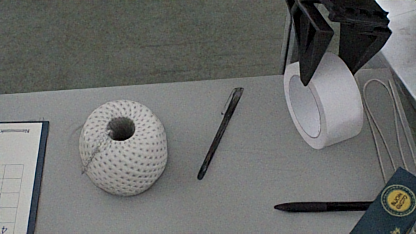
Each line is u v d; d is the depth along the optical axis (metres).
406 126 0.861
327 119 0.762
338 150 0.839
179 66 2.029
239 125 0.859
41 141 0.838
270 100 0.884
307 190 0.804
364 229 0.563
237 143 0.843
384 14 0.747
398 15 1.012
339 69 0.775
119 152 0.731
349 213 0.787
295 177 0.815
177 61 2.041
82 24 2.127
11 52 2.055
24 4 2.177
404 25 0.999
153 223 0.776
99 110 0.764
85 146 0.744
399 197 0.582
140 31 2.112
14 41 2.081
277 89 0.895
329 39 0.728
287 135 0.851
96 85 1.982
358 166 0.825
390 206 0.577
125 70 2.017
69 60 2.038
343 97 0.764
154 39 2.092
